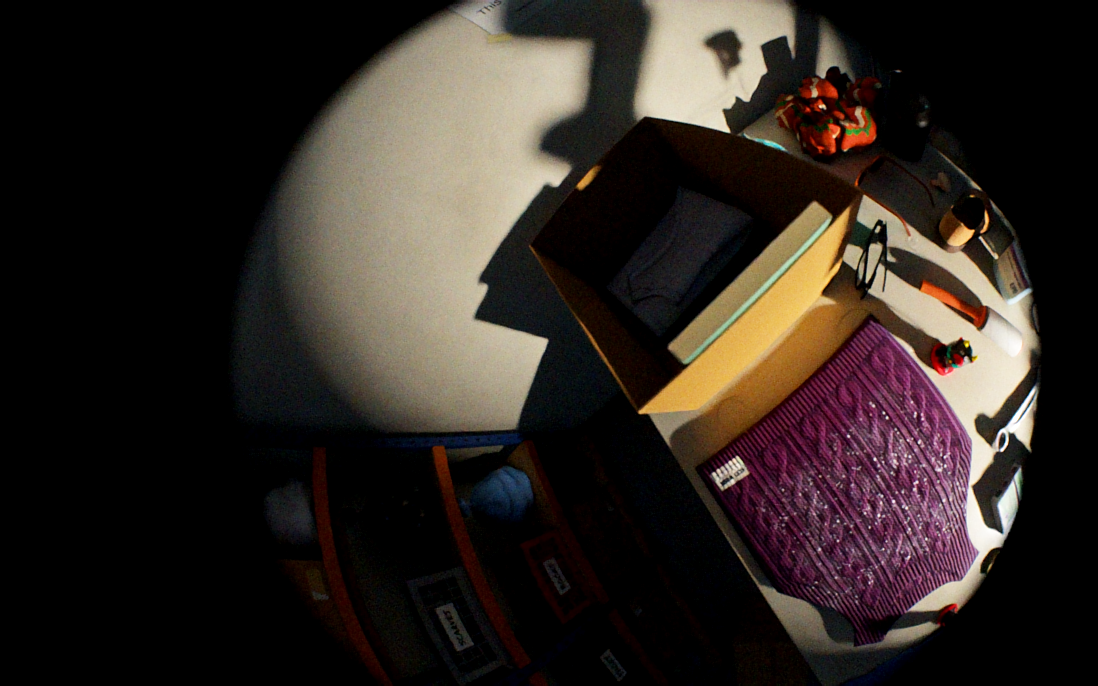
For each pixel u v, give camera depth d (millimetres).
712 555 1117
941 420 203
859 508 258
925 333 238
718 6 142
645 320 439
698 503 1213
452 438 830
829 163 328
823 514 288
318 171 121
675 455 451
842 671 162
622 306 557
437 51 105
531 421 1195
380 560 548
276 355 226
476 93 204
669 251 443
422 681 258
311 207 151
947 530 152
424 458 921
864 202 295
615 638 684
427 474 770
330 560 243
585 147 377
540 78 229
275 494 204
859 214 303
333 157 127
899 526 212
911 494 213
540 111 281
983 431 150
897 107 133
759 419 381
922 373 233
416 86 137
